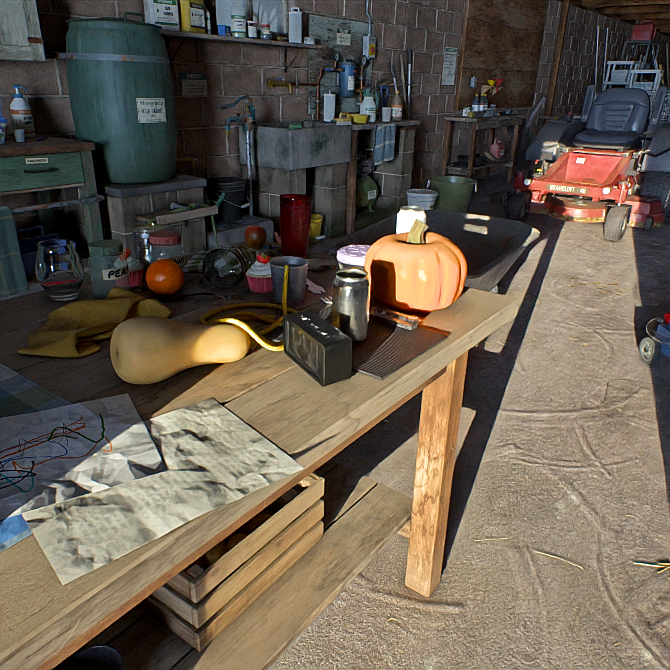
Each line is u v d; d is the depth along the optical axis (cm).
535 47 833.0
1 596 53.1
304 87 491.1
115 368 87.3
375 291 120.3
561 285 390.3
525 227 259.8
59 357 97.2
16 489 66.1
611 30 1102.0
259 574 122.3
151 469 69.8
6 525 61.2
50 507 63.6
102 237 318.1
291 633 115.3
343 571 129.9
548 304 356.0
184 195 347.2
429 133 670.8
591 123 586.8
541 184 521.5
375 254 118.5
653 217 517.5
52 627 51.1
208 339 91.5
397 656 136.3
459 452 211.3
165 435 76.8
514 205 538.5
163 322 87.6
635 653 139.1
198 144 419.8
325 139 446.6
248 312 113.0
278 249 154.8
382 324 112.5
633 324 329.4
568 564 163.7
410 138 544.8
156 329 85.8
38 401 84.0
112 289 120.0
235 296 125.6
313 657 135.6
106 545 58.8
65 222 356.6
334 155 460.3
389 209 567.3
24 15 287.0
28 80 320.5
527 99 858.9
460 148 743.1
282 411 83.2
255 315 112.9
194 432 77.6
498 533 174.0
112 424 78.3
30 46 292.4
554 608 150.0
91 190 306.4
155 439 75.8
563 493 191.9
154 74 313.2
